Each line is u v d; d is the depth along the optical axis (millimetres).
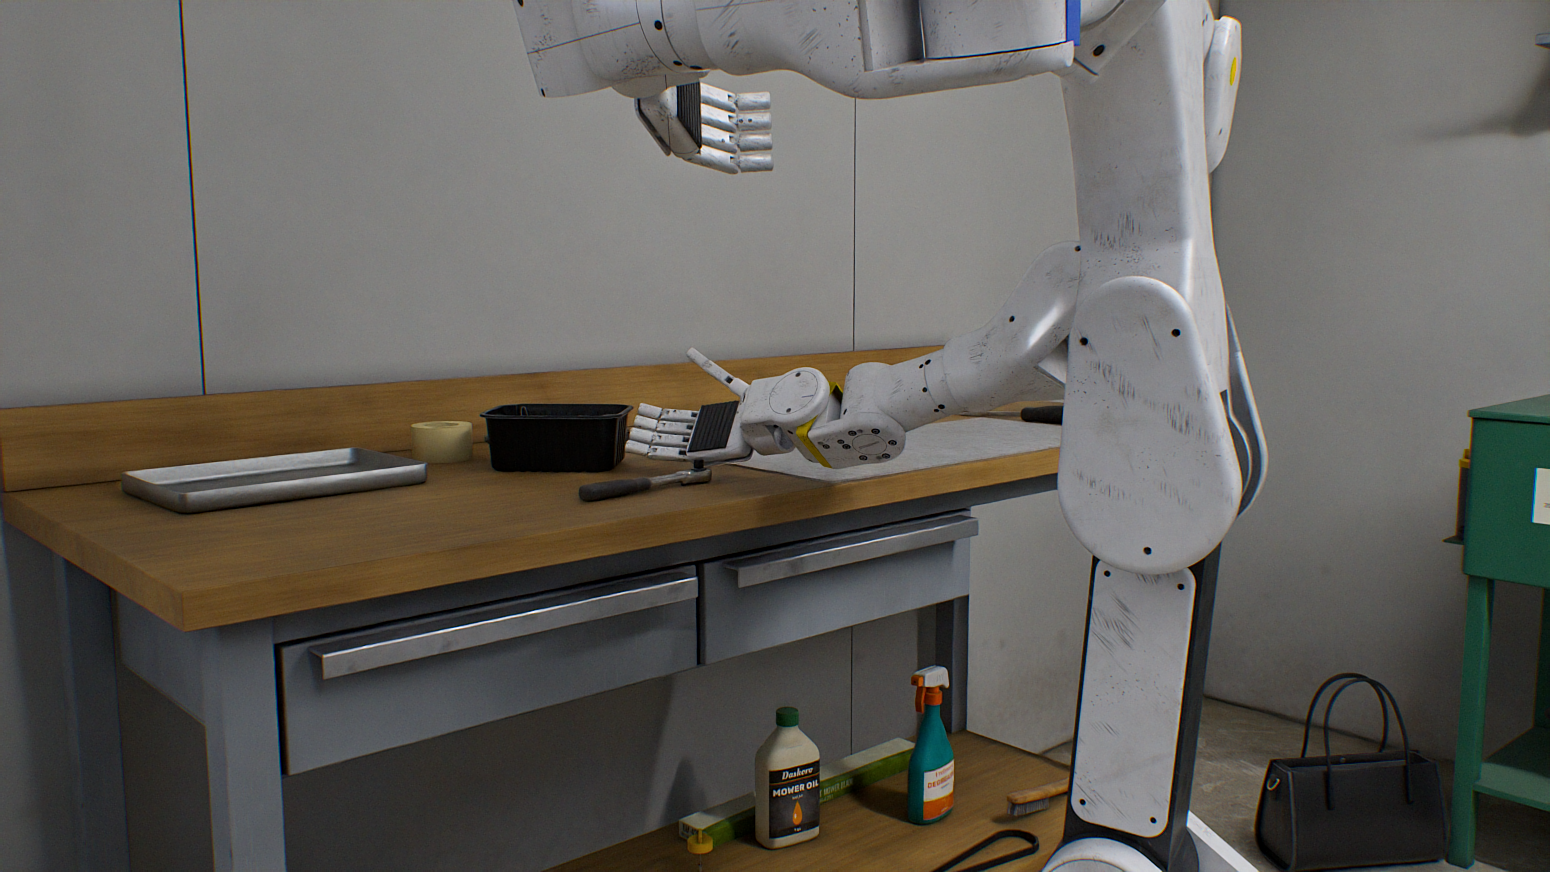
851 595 1708
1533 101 2794
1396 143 3012
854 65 755
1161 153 1159
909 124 2580
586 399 2097
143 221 1652
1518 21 2802
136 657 1530
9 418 1548
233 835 1181
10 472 1555
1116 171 1179
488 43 1950
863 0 743
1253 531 3365
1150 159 1164
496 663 1356
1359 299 3108
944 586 1835
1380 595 3136
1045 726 3101
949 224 2690
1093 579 1243
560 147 2051
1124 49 1139
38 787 1635
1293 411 3256
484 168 1966
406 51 1865
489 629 1307
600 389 2113
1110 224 1187
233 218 1726
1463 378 2951
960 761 2552
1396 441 3074
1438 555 3027
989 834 2228
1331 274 3153
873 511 1727
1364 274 3094
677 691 2322
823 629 1679
